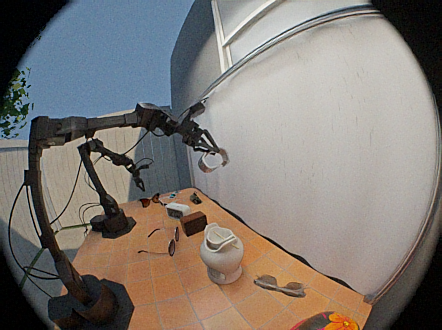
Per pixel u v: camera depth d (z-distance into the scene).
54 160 1.065
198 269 0.319
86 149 0.346
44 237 0.063
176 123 0.361
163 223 0.577
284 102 0.273
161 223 0.577
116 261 0.307
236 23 0.354
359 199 0.152
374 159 0.119
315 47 0.139
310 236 0.275
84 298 0.080
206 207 0.722
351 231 0.165
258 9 0.220
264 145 0.371
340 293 0.130
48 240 0.069
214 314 0.179
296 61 0.200
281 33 0.165
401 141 0.058
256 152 0.401
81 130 0.141
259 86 0.325
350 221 0.168
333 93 0.158
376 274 0.075
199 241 0.448
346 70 0.110
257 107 0.354
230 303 0.206
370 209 0.131
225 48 0.510
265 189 0.401
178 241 0.450
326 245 0.218
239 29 0.357
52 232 0.089
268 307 0.178
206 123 0.703
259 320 0.150
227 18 0.378
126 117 0.242
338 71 0.126
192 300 0.217
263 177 0.398
